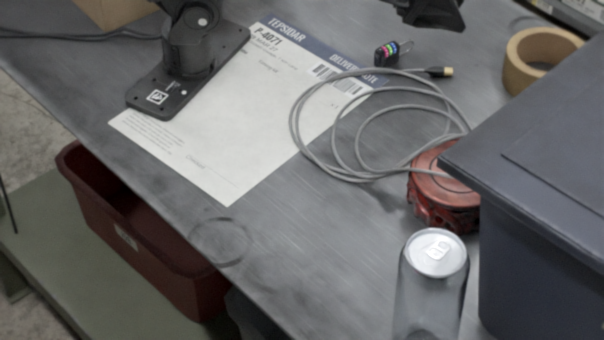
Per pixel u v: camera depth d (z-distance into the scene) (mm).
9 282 2239
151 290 1986
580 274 932
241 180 1266
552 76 1021
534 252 963
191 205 1242
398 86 1380
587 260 879
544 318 1015
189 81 1372
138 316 1946
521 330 1059
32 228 2093
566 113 983
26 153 2574
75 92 1378
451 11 1303
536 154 947
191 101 1362
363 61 1414
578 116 980
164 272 1883
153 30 1463
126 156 1298
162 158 1292
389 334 1115
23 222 2104
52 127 2635
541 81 1017
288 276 1168
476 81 1384
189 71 1366
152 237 2069
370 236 1206
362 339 1111
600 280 916
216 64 1394
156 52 1431
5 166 2545
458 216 1188
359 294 1151
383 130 1324
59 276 2011
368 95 1367
